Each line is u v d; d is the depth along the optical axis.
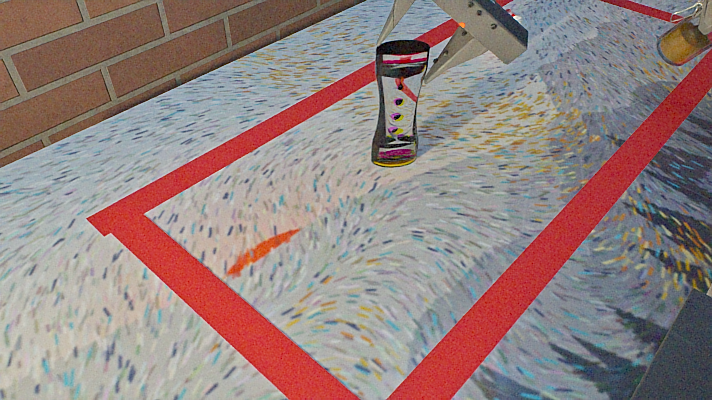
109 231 0.570
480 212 0.600
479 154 0.675
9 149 0.779
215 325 0.488
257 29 1.036
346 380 0.452
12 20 0.704
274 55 0.848
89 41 0.795
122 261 0.541
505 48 0.495
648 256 0.556
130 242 0.559
